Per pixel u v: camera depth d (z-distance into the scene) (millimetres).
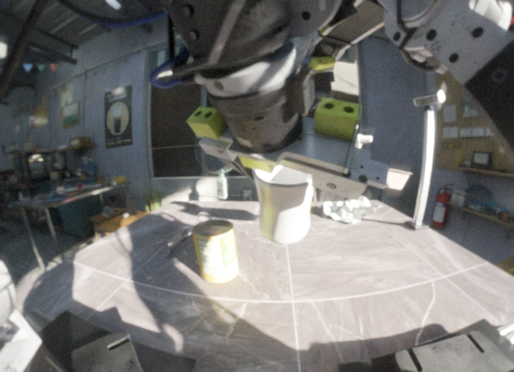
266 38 59
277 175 271
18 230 1380
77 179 1568
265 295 254
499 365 57
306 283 280
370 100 1532
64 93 1585
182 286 262
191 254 366
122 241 387
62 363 71
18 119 1683
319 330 183
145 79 1546
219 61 65
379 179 116
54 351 81
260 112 92
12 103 1611
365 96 1528
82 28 1187
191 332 176
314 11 75
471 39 50
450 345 95
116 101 1614
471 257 253
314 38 234
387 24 103
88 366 79
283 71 76
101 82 1562
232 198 1801
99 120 1669
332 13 71
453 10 52
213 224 306
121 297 208
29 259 940
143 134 1695
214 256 267
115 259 305
